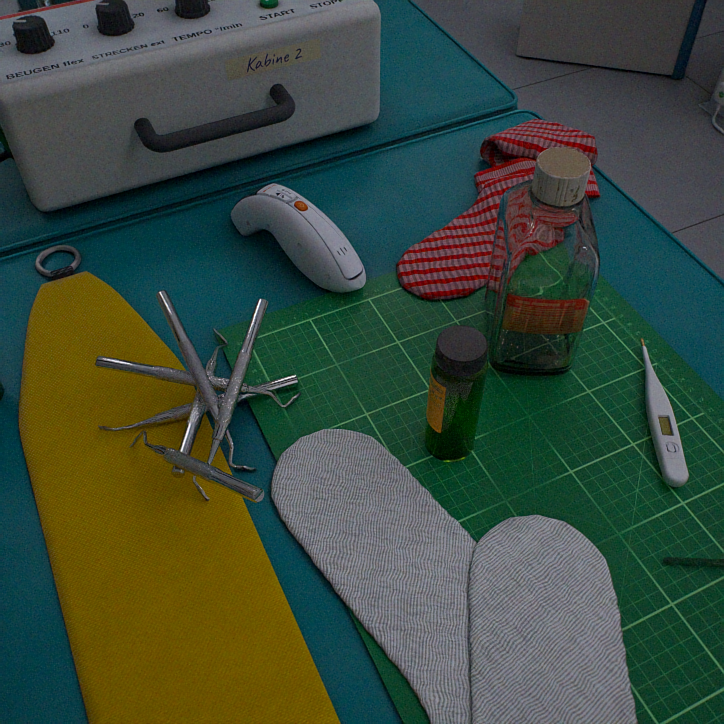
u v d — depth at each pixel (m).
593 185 0.713
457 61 0.865
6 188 0.725
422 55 0.874
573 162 0.484
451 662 0.440
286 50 0.676
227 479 0.455
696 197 1.728
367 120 0.765
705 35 2.184
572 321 0.526
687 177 1.774
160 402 0.563
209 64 0.655
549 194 0.485
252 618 0.460
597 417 0.551
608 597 0.463
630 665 0.441
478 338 0.465
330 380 0.574
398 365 0.582
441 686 0.431
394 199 0.712
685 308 0.622
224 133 0.658
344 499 0.507
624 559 0.482
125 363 0.534
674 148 1.845
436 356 0.466
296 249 0.624
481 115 0.809
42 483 0.520
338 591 0.467
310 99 0.720
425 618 0.456
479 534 0.493
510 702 0.423
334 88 0.723
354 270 0.614
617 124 1.910
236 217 0.670
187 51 0.643
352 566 0.477
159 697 0.432
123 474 0.525
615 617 0.456
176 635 0.455
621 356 0.587
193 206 0.716
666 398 0.549
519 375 0.576
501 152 0.725
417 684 0.432
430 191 0.719
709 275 0.650
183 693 0.434
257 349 0.593
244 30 0.658
